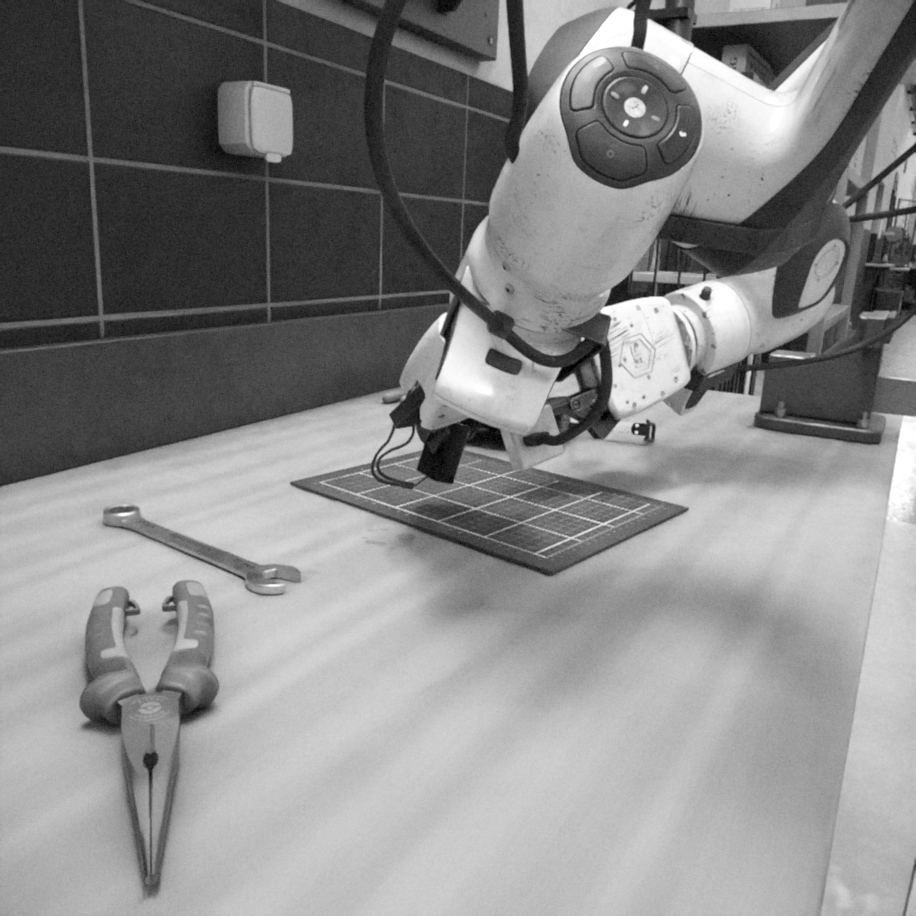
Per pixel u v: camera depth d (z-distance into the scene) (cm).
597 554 65.4
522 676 46.8
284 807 35.4
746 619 55.2
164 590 55.7
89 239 81.3
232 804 35.5
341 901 30.6
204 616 47.5
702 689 46.3
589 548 65.6
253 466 85.0
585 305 46.9
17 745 38.8
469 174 144.3
